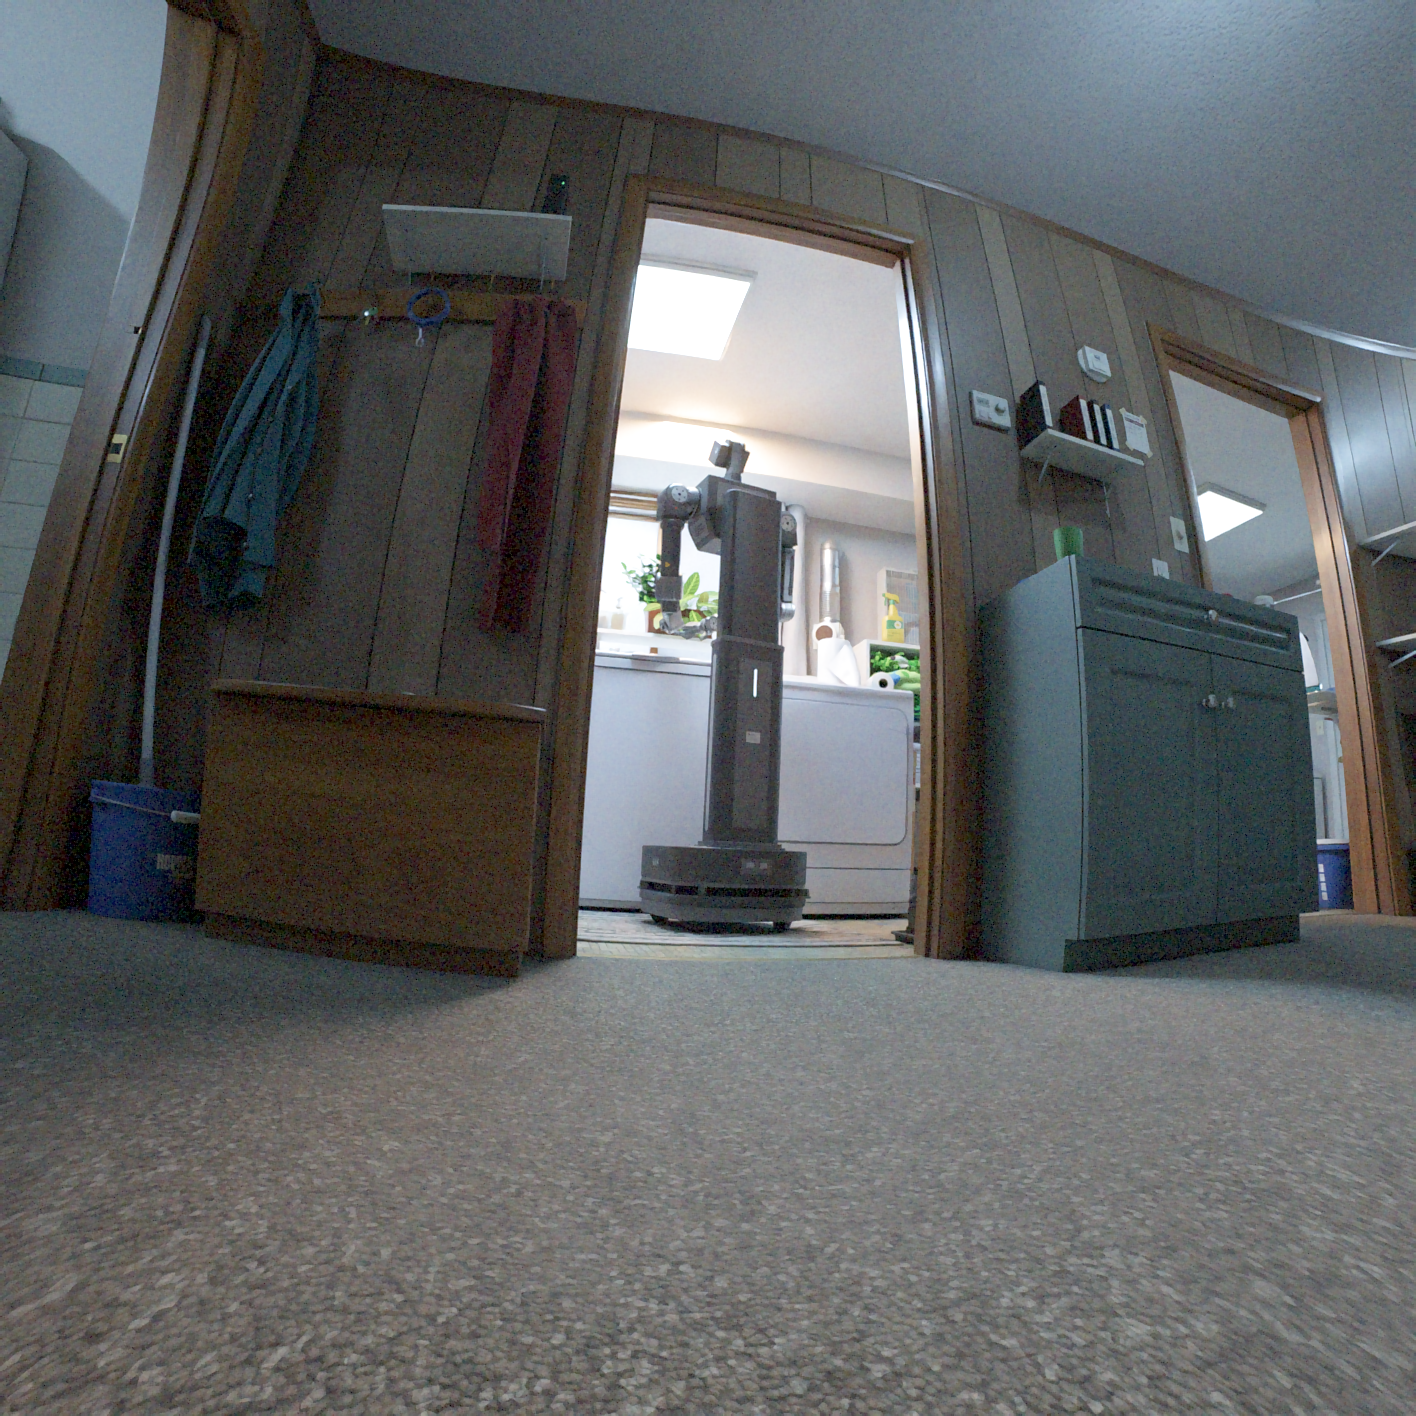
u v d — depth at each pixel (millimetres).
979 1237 345
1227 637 1543
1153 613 1490
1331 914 2054
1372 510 2390
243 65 1436
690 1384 234
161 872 1156
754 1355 251
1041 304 2127
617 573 4194
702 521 2578
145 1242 293
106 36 1630
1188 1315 277
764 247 2576
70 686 1138
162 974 782
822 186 2025
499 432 1534
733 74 1794
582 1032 866
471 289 1712
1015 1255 322
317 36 1718
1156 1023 833
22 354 1444
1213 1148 434
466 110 1821
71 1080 451
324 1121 456
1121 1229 340
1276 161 1916
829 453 4038
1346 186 1993
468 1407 219
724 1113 594
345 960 1140
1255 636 1567
